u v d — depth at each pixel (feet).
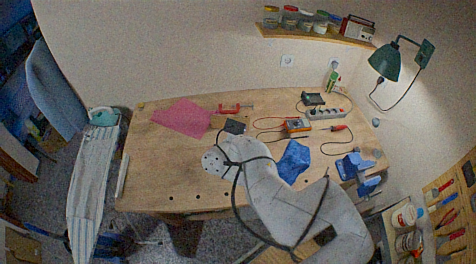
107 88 3.025
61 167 5.478
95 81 2.804
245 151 1.302
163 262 3.914
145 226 4.523
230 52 2.928
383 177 2.786
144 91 3.312
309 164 2.503
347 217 0.752
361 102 3.395
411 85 1.879
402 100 2.164
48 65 1.959
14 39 3.432
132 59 2.672
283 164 2.491
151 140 2.903
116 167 5.666
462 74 0.732
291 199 0.846
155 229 4.497
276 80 3.565
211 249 4.237
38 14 1.149
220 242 4.363
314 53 3.055
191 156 2.727
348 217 0.747
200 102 3.408
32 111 5.731
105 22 1.960
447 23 0.684
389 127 2.596
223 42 2.750
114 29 2.117
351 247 0.649
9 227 1.939
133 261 3.805
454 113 1.028
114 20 1.992
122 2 1.799
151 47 2.581
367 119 3.262
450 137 1.139
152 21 2.210
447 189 1.081
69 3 1.388
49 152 5.858
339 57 3.133
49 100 2.121
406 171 2.140
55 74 2.218
